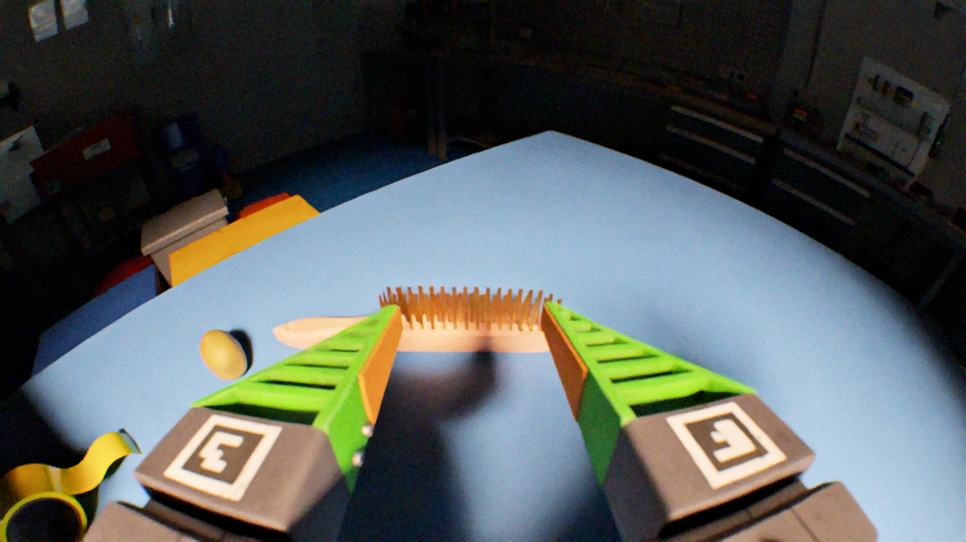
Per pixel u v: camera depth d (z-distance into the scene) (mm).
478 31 2676
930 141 647
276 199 1290
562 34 2138
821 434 202
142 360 246
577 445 231
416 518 184
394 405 254
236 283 355
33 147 976
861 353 272
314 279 370
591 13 1907
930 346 253
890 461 150
